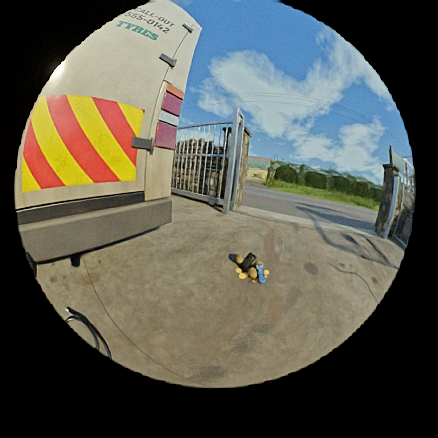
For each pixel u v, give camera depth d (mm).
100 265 508
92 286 310
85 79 133
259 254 1001
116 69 233
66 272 233
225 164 2357
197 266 805
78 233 259
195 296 533
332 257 776
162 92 517
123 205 489
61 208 206
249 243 1191
